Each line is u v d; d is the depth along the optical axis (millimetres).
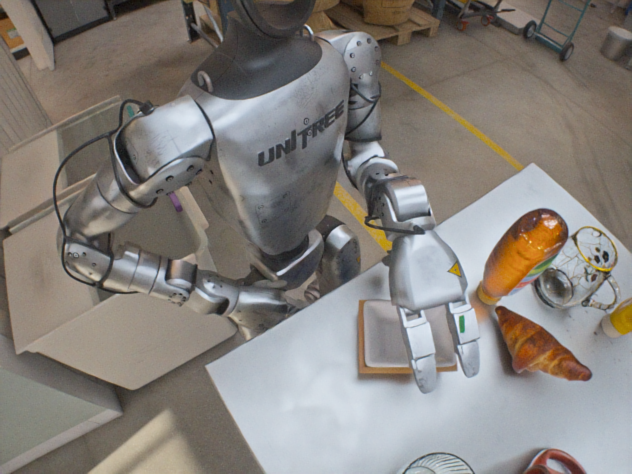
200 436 1124
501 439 391
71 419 955
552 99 2320
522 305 499
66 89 2398
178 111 333
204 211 1686
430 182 1801
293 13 320
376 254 1556
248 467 1071
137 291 491
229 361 455
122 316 821
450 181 1807
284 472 377
